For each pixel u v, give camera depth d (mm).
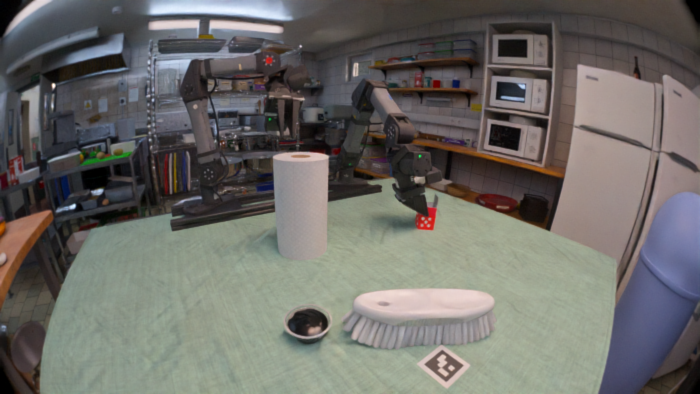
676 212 402
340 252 628
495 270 563
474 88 2214
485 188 2344
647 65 838
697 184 455
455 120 2413
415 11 2079
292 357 329
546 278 518
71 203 1104
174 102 2941
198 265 518
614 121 919
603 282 468
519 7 1473
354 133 925
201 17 1978
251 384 275
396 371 315
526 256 623
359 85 796
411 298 383
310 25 2674
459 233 759
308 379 296
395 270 564
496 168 2214
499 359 319
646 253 552
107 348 247
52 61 1127
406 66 2686
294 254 578
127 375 222
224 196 834
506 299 458
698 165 428
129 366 237
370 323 359
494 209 1887
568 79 1486
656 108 686
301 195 531
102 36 1545
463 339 355
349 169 1018
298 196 530
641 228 1113
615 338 595
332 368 317
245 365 303
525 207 1721
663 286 407
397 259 609
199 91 628
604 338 300
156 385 229
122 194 1402
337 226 771
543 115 1451
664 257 430
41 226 350
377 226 785
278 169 524
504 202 2051
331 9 2177
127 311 338
